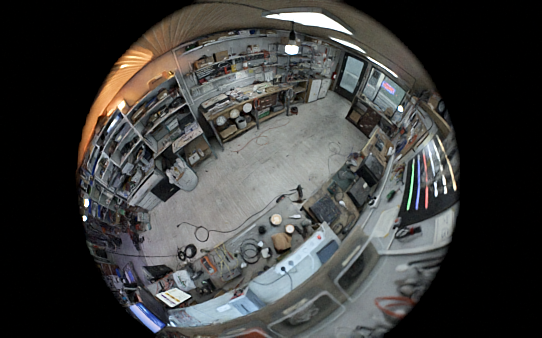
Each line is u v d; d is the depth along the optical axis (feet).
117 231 4.115
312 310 0.937
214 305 1.699
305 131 8.790
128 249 4.239
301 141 8.334
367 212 3.281
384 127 7.081
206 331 0.663
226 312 1.628
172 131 5.319
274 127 8.954
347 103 11.577
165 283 2.255
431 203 0.576
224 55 3.833
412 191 1.393
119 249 3.750
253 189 6.870
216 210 6.359
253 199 6.629
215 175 7.275
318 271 1.328
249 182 7.051
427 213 0.611
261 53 4.717
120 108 1.517
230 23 1.475
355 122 9.282
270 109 9.163
